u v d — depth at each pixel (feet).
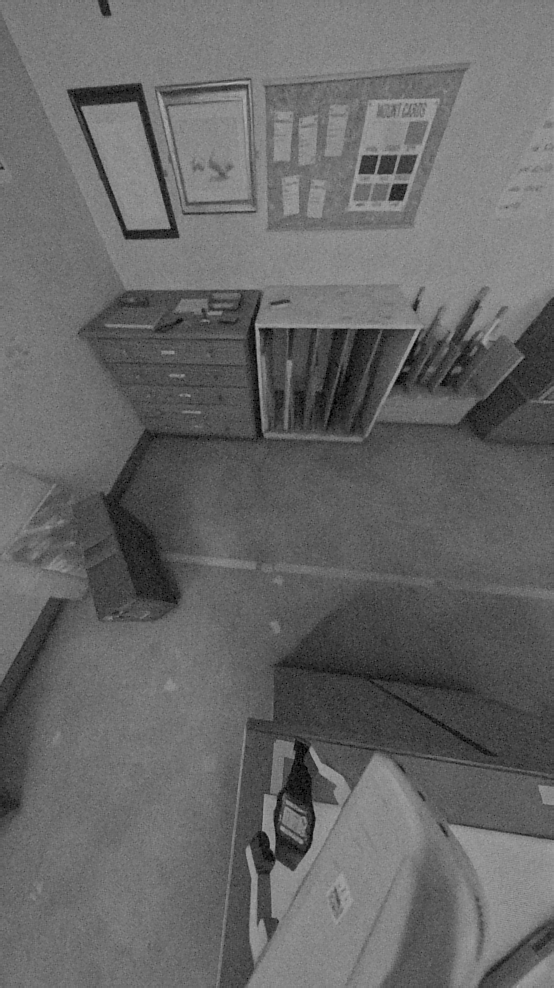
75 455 4.354
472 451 5.951
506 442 6.080
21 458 3.473
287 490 5.488
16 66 3.090
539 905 0.913
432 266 4.456
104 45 3.007
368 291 4.568
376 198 3.805
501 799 1.064
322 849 0.537
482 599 4.077
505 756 1.475
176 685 3.572
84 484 4.594
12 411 3.319
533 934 0.881
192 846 2.747
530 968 0.817
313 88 3.086
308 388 5.221
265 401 5.427
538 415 5.327
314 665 3.649
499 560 4.433
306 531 4.899
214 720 3.341
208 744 3.209
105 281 4.749
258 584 4.346
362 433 5.999
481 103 3.073
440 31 2.736
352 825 0.535
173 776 3.057
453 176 3.574
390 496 5.299
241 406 5.267
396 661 3.641
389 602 4.102
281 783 1.112
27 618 3.716
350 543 4.721
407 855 0.473
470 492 5.283
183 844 2.757
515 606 4.000
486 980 0.830
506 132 3.226
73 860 2.722
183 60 3.036
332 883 0.495
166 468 5.996
